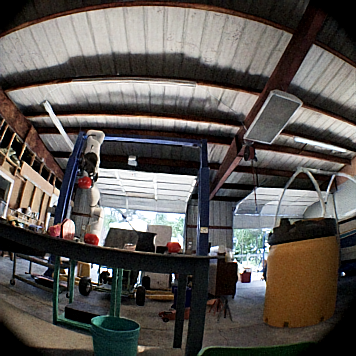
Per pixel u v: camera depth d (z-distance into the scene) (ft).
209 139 18.004
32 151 16.740
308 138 15.425
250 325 5.480
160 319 6.640
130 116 15.263
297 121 14.344
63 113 15.330
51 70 10.765
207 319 6.769
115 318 2.784
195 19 7.662
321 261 4.888
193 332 1.722
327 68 8.437
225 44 8.954
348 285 7.349
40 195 19.051
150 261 2.075
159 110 15.390
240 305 8.950
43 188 19.187
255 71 10.437
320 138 15.947
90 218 27.520
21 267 10.458
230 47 9.095
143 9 7.235
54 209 12.718
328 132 14.759
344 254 6.805
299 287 4.889
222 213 28.934
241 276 19.637
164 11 7.367
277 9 6.052
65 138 17.943
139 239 2.536
